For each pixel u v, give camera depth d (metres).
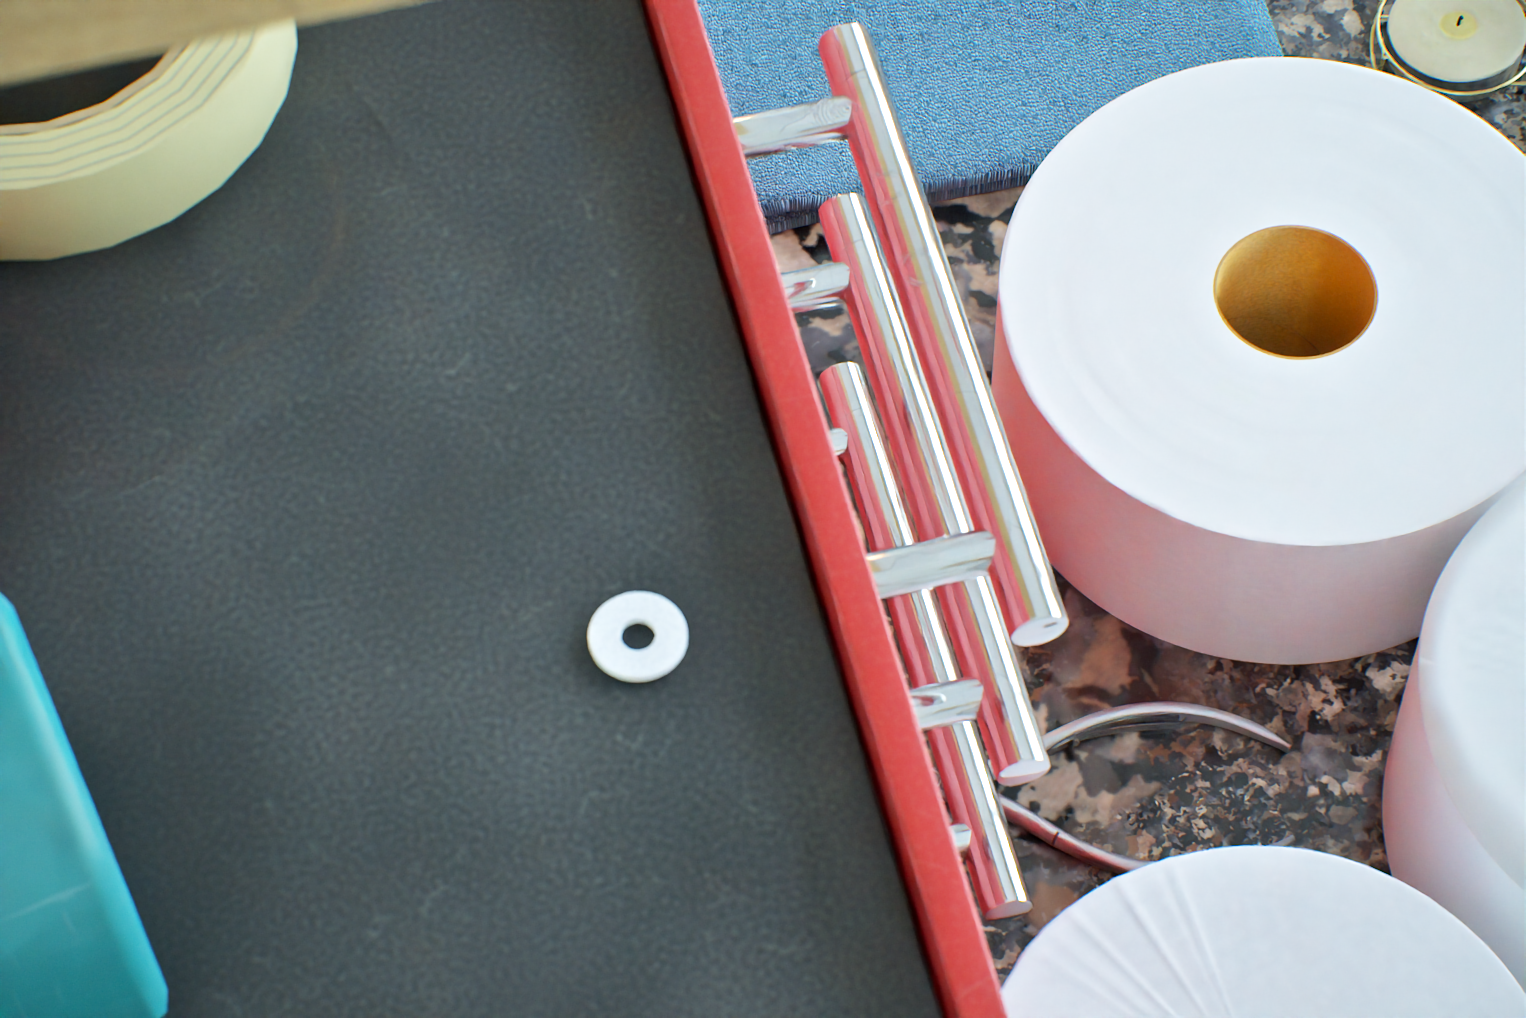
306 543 0.664
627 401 0.678
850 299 0.831
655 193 0.701
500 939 0.625
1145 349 0.918
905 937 0.624
